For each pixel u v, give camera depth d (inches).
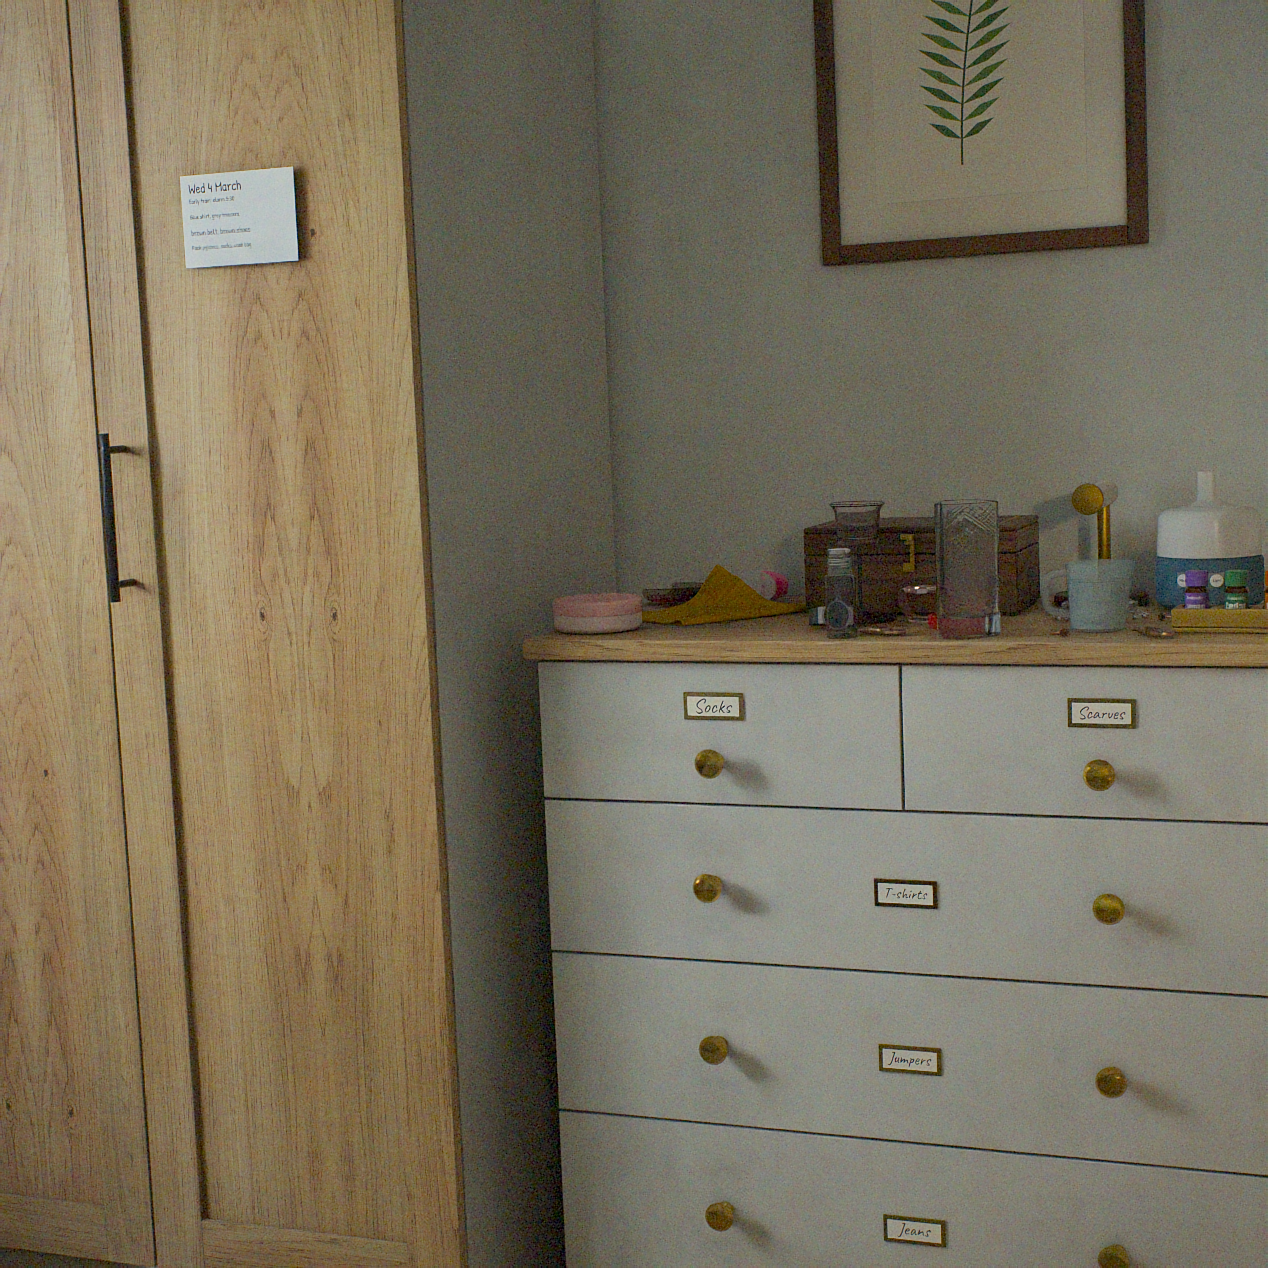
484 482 98.72
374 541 93.74
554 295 106.36
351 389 93.57
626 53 111.30
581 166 109.61
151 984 101.17
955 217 105.63
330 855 96.98
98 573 99.33
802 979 93.72
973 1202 92.10
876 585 99.37
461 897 96.60
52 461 99.48
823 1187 94.60
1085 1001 89.15
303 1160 99.63
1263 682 84.85
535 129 104.06
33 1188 105.76
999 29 103.68
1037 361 105.47
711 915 94.93
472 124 97.33
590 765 96.19
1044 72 103.15
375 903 96.42
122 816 100.57
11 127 98.36
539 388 104.66
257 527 96.21
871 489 109.41
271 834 98.00
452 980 96.00
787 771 92.75
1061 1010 89.58
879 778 91.24
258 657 97.06
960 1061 91.51
